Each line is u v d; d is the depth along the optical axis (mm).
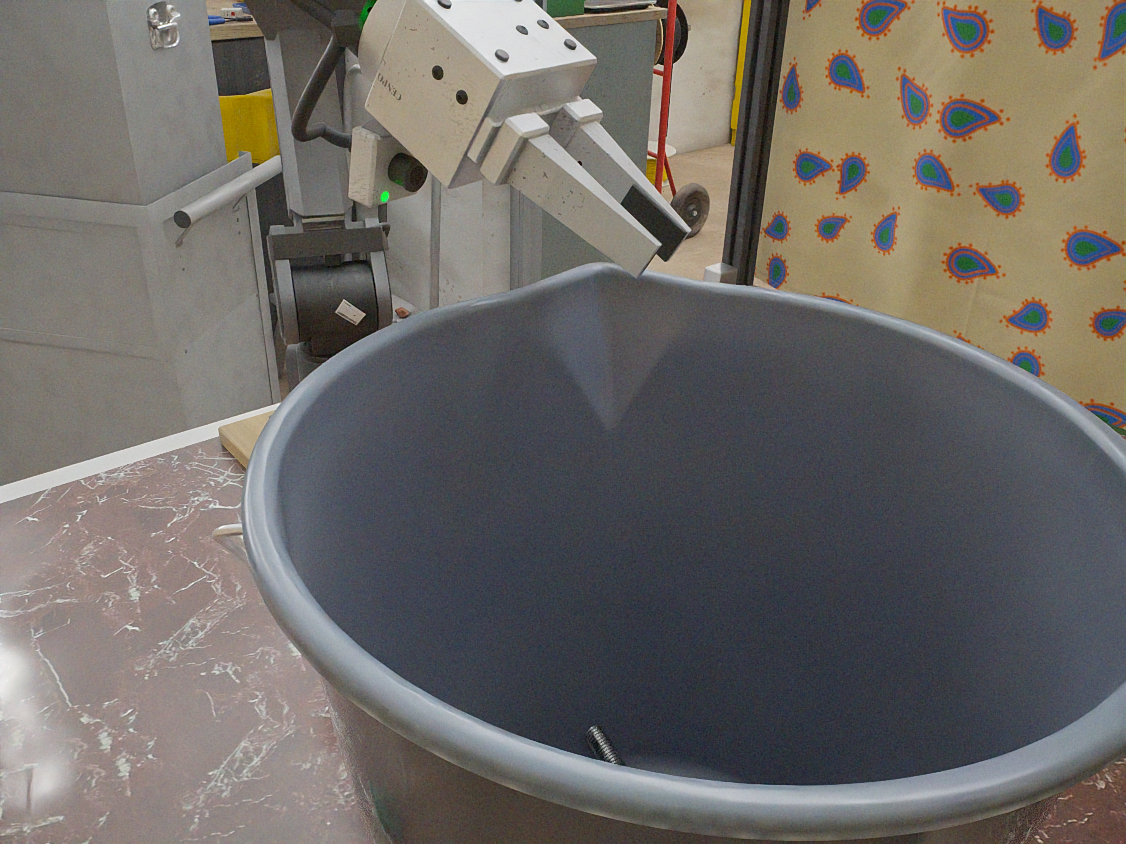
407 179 488
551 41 442
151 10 1478
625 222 415
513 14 441
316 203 768
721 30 4643
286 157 767
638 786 220
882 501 467
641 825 239
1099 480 358
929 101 986
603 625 542
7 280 1640
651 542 527
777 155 1166
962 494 430
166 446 870
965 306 1032
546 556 517
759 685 536
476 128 417
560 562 522
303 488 357
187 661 639
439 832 283
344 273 772
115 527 761
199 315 1703
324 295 763
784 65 1122
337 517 393
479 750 229
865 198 1089
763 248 1224
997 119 947
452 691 499
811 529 497
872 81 1039
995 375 411
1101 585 343
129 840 524
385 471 428
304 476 360
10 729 587
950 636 441
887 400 454
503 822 260
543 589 523
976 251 1004
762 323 475
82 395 1722
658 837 241
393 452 431
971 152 972
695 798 218
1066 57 886
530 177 424
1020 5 900
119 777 559
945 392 431
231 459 849
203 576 713
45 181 1536
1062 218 925
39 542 742
